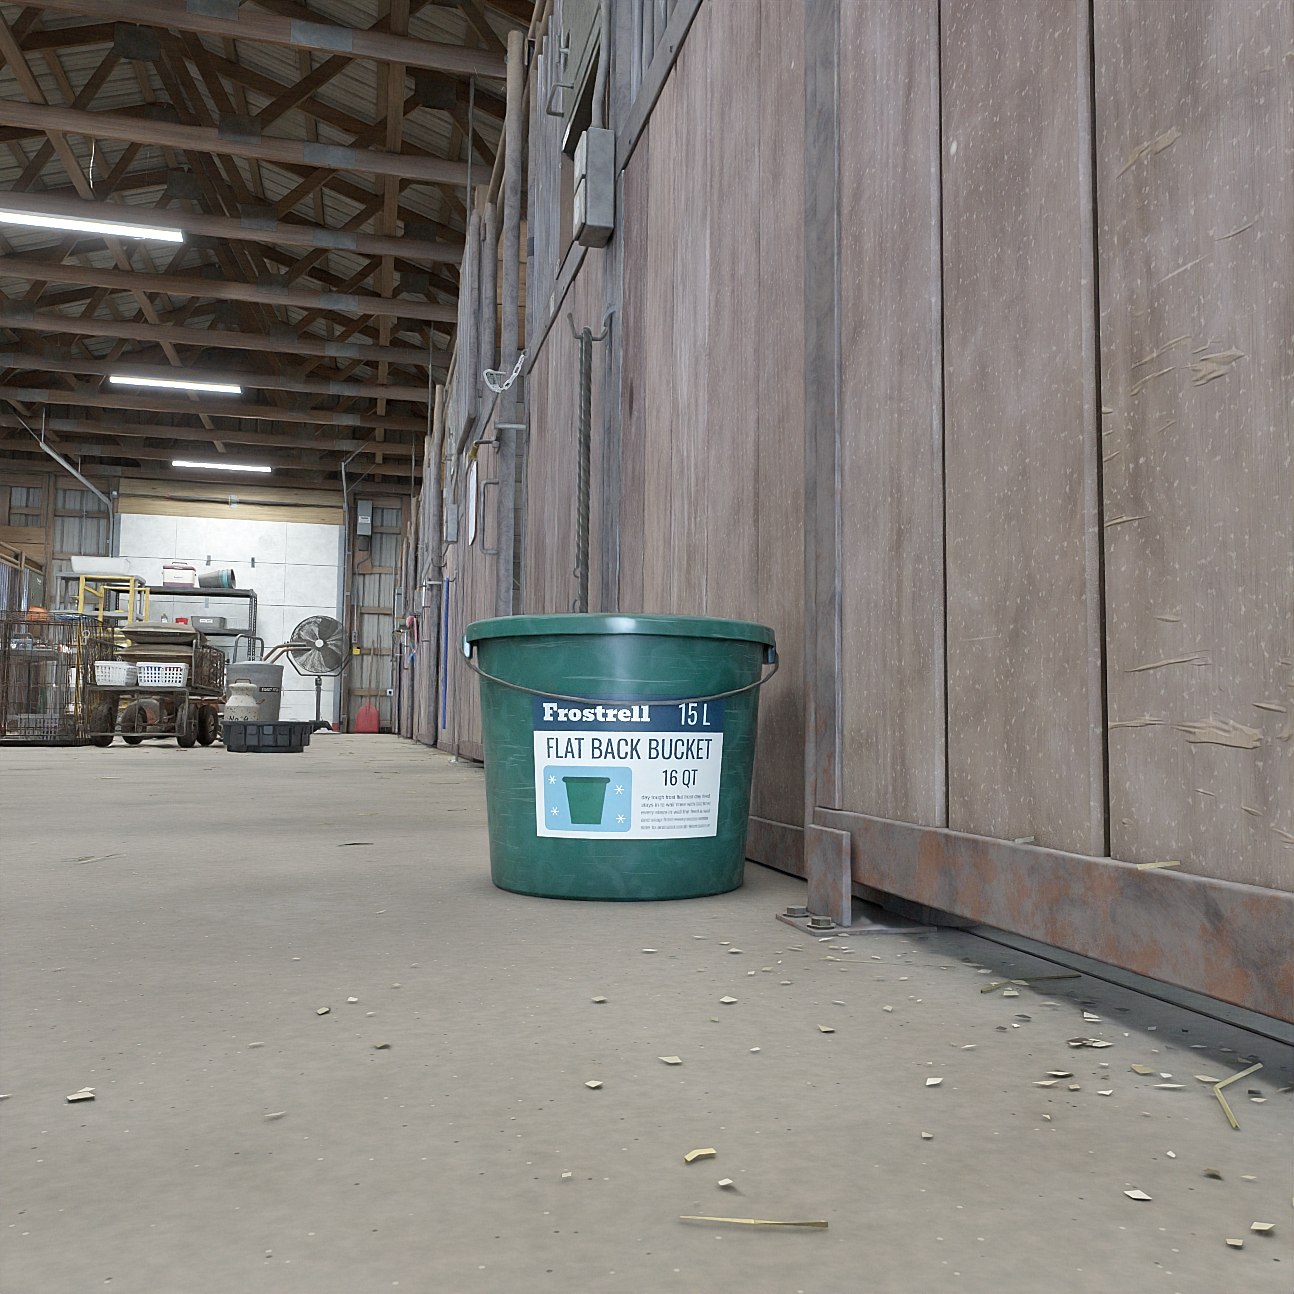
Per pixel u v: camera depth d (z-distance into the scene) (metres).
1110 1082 0.481
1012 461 0.653
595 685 0.956
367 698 16.379
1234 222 0.489
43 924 0.826
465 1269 0.310
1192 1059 0.516
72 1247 0.321
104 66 8.796
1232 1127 0.428
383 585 16.552
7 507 15.261
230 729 5.570
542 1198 0.357
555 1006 0.601
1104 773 0.570
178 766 3.723
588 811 0.957
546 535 2.794
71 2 5.309
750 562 1.283
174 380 11.038
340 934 0.799
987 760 0.670
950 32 0.740
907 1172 0.381
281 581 15.960
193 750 5.780
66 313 13.802
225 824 1.643
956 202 0.725
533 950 0.749
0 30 5.705
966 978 0.679
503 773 1.005
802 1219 0.344
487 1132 0.414
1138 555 0.544
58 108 6.403
